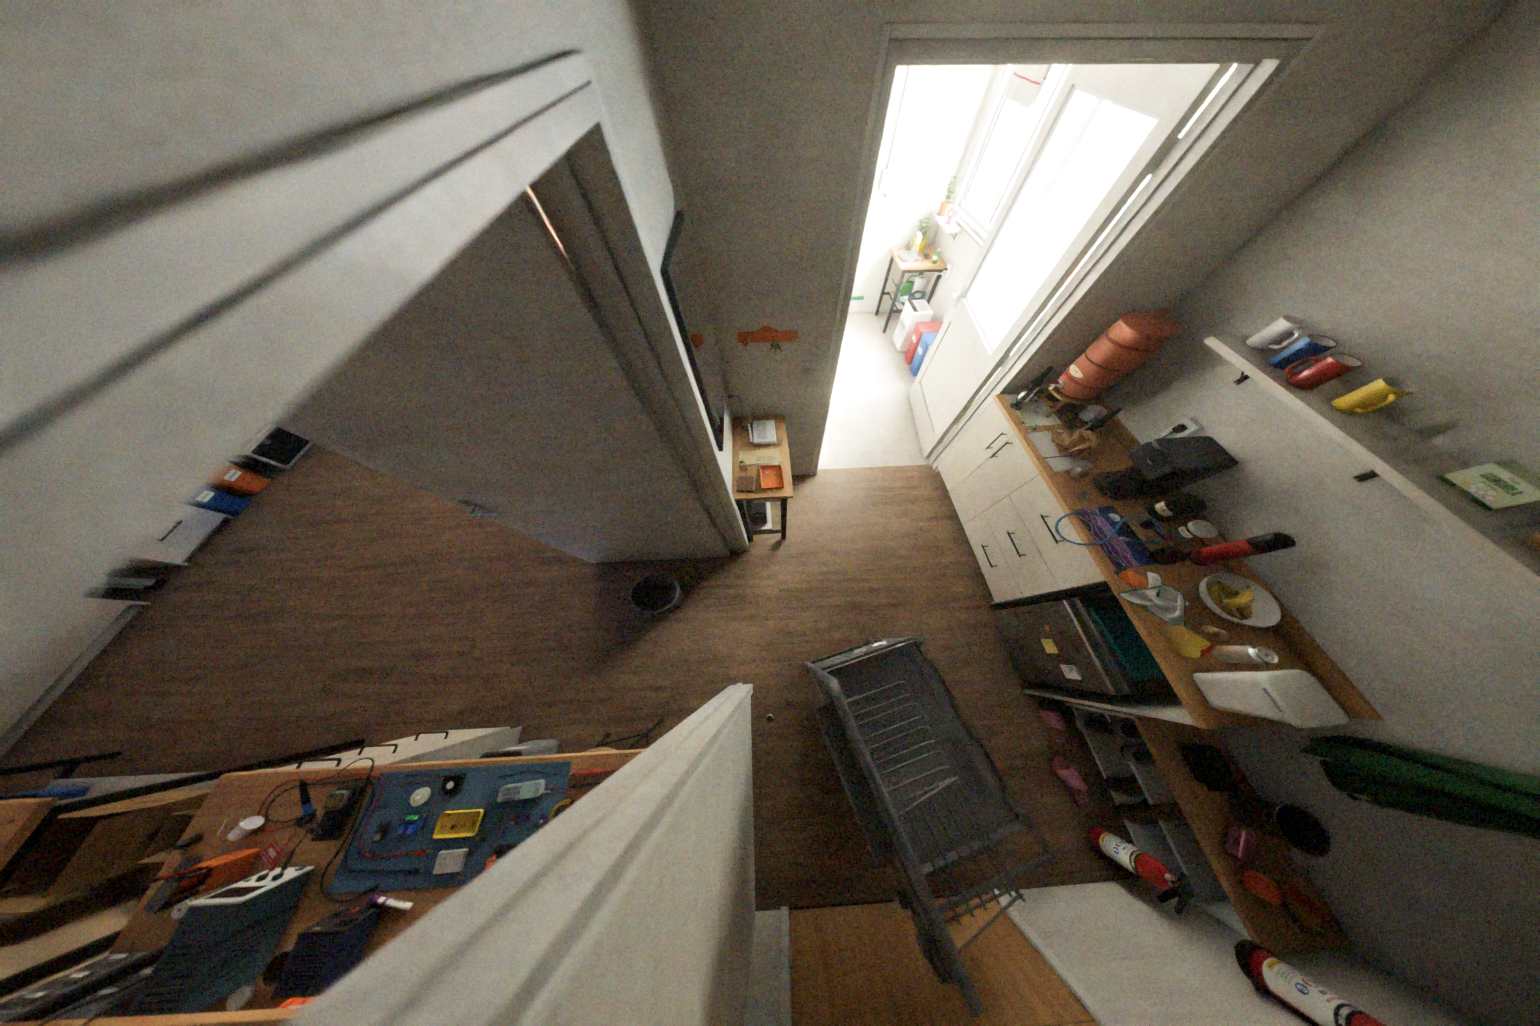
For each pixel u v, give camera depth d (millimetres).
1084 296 1344
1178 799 1258
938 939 654
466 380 737
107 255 92
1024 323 1593
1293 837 1125
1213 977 1005
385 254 163
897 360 3460
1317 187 1029
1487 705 824
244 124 128
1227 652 1085
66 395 88
